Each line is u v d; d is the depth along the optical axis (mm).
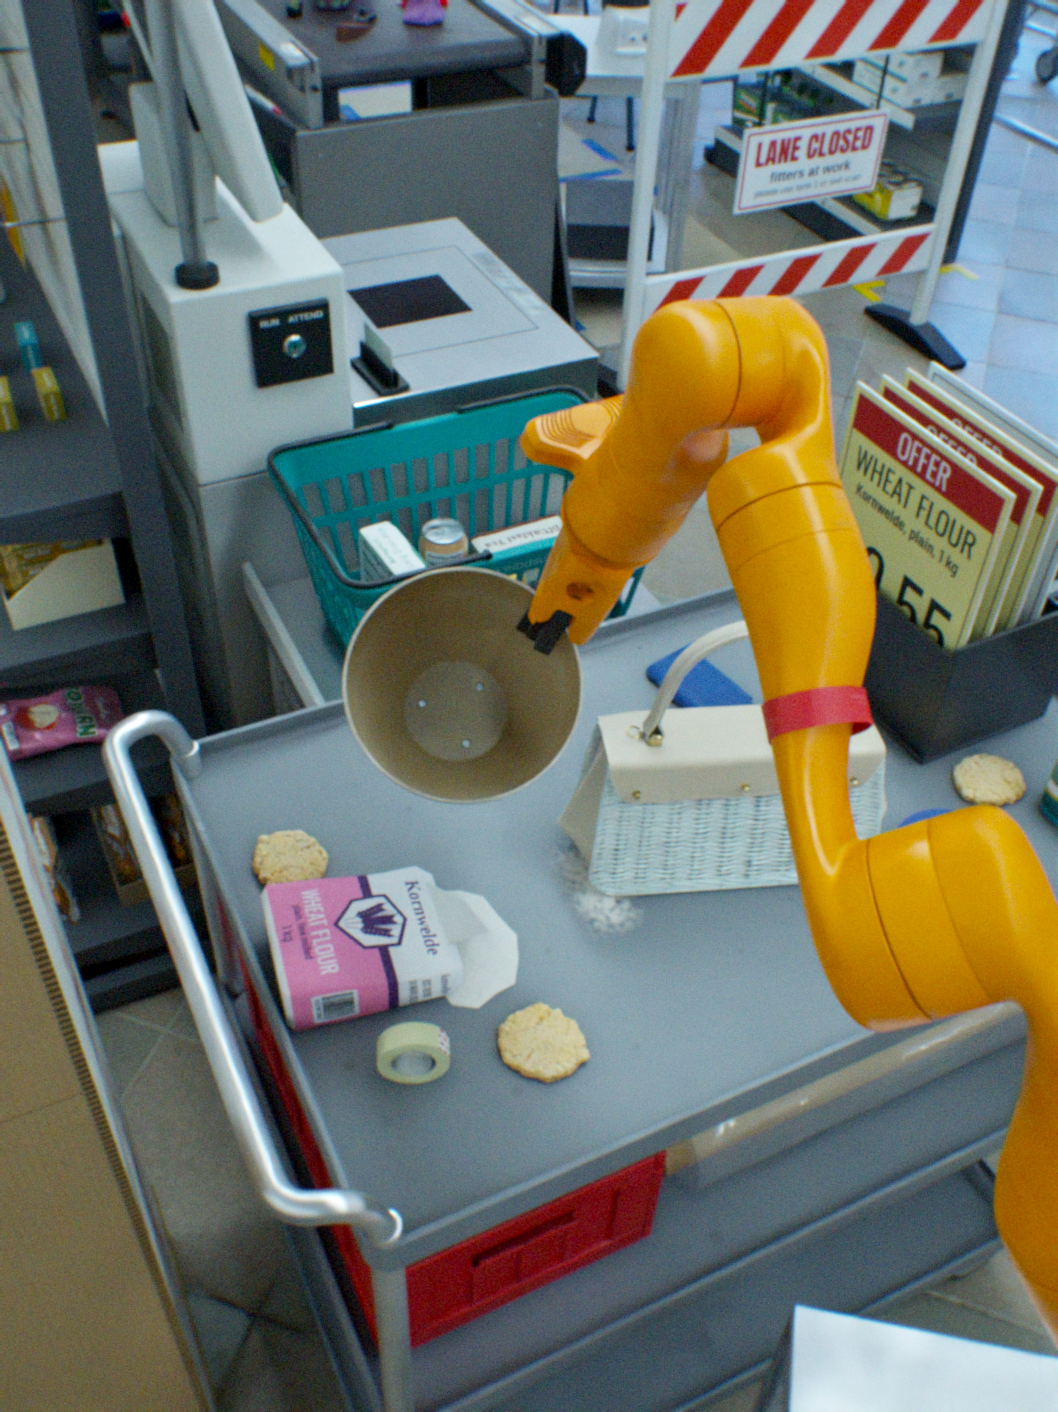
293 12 2955
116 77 4705
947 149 4032
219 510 1744
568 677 1035
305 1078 1000
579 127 4912
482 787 1048
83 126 1234
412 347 1856
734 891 1175
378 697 1068
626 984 1098
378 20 2979
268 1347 1698
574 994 1089
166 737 1210
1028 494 1134
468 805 1239
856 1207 1311
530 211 3137
